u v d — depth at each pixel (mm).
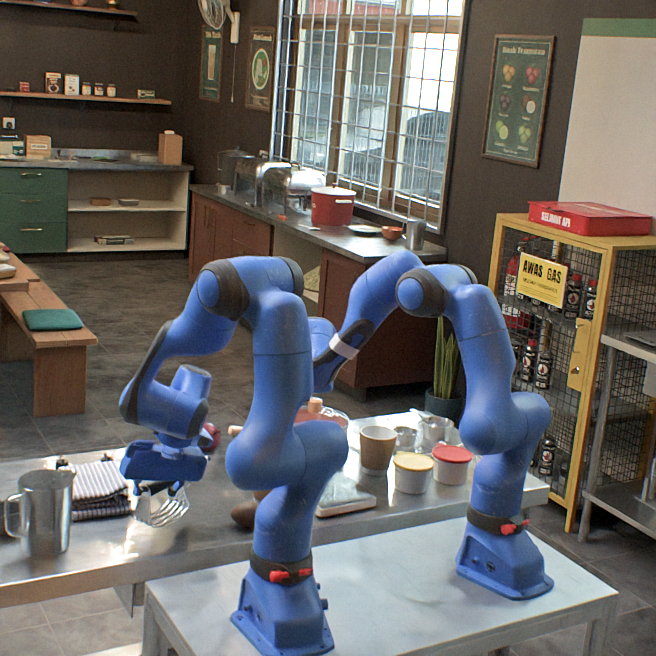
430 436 2912
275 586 1814
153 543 2174
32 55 8286
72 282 7730
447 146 5448
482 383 2041
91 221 8878
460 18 5287
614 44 4370
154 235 9206
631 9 4275
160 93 8907
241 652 1776
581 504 4190
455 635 1887
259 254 6488
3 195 7942
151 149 9000
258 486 1746
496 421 1991
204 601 1929
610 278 3914
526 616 1974
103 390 5409
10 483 2404
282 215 6223
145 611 1990
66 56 8423
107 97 8511
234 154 7220
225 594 1960
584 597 2066
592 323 3994
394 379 5605
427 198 5665
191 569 2167
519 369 4606
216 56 8296
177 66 8920
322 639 1815
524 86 4904
